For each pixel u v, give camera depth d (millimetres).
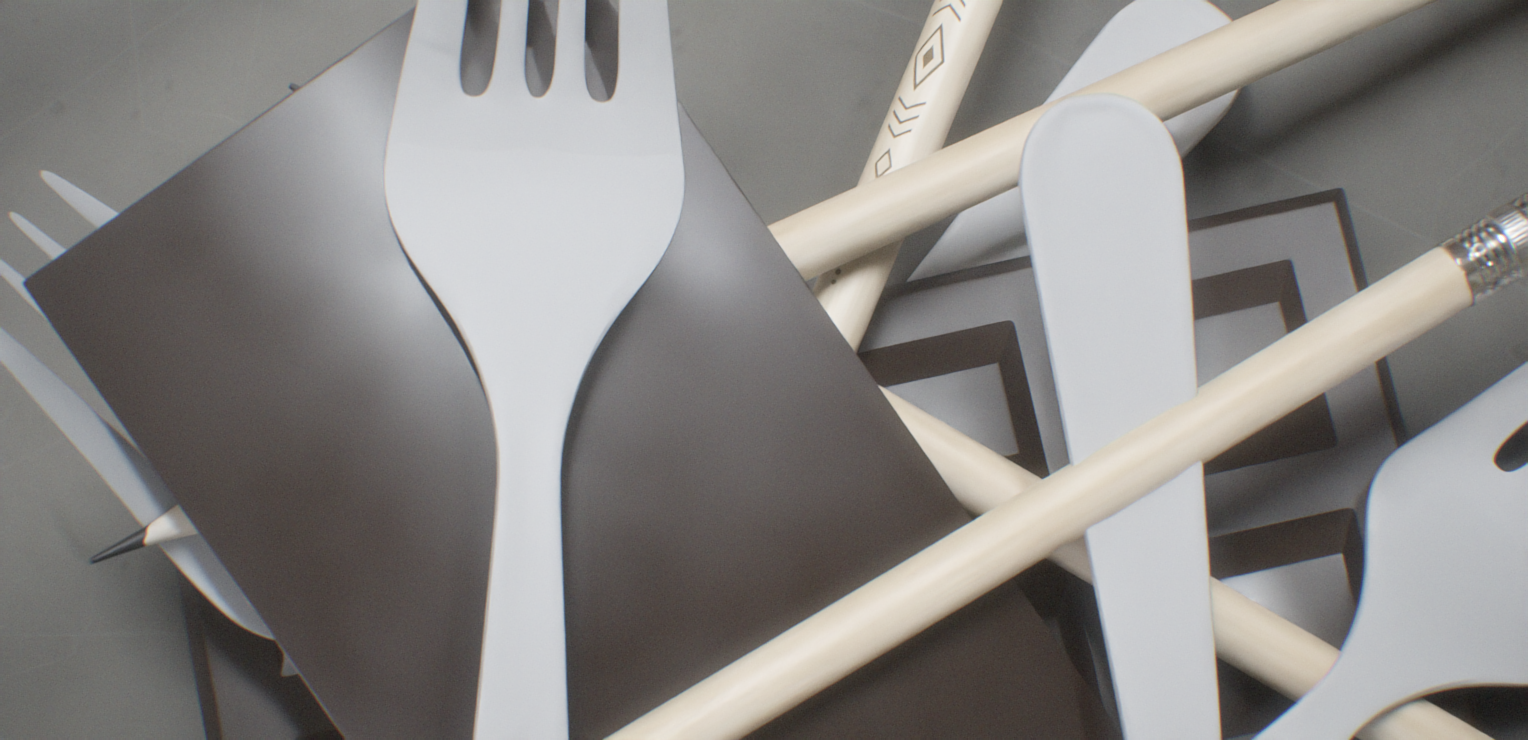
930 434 449
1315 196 477
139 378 435
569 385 434
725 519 442
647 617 441
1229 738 460
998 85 494
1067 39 495
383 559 438
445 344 439
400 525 438
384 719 437
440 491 439
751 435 443
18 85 505
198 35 504
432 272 435
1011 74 494
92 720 482
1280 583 460
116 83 504
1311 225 474
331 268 438
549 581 431
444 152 438
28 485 490
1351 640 449
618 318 441
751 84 497
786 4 499
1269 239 473
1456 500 464
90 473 490
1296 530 464
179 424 436
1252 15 471
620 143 441
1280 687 451
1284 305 468
